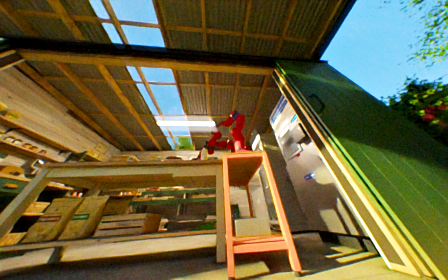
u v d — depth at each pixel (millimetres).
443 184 650
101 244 1958
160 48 1493
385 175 652
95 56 1442
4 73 1693
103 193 3077
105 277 702
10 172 1542
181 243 1553
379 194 584
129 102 2527
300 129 1291
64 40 1378
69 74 1953
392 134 870
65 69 1901
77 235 900
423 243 475
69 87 2238
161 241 1822
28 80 1909
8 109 1724
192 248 1244
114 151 3525
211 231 906
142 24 1601
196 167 1206
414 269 502
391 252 567
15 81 1785
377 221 616
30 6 1444
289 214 1773
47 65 1938
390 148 781
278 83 1580
